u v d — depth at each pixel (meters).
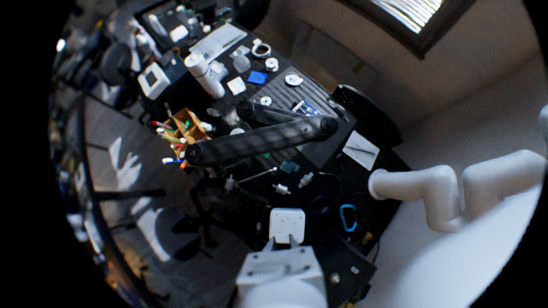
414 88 0.778
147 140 1.061
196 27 0.688
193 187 0.974
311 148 0.517
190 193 0.896
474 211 0.133
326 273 0.248
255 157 0.484
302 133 0.240
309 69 1.291
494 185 0.110
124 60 0.563
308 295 0.061
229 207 0.408
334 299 0.215
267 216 0.415
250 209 0.416
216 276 0.721
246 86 0.584
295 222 0.387
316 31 1.032
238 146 0.219
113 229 0.436
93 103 1.023
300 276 0.088
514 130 0.177
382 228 0.417
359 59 0.963
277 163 0.486
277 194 0.447
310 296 0.061
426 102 0.763
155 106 0.365
